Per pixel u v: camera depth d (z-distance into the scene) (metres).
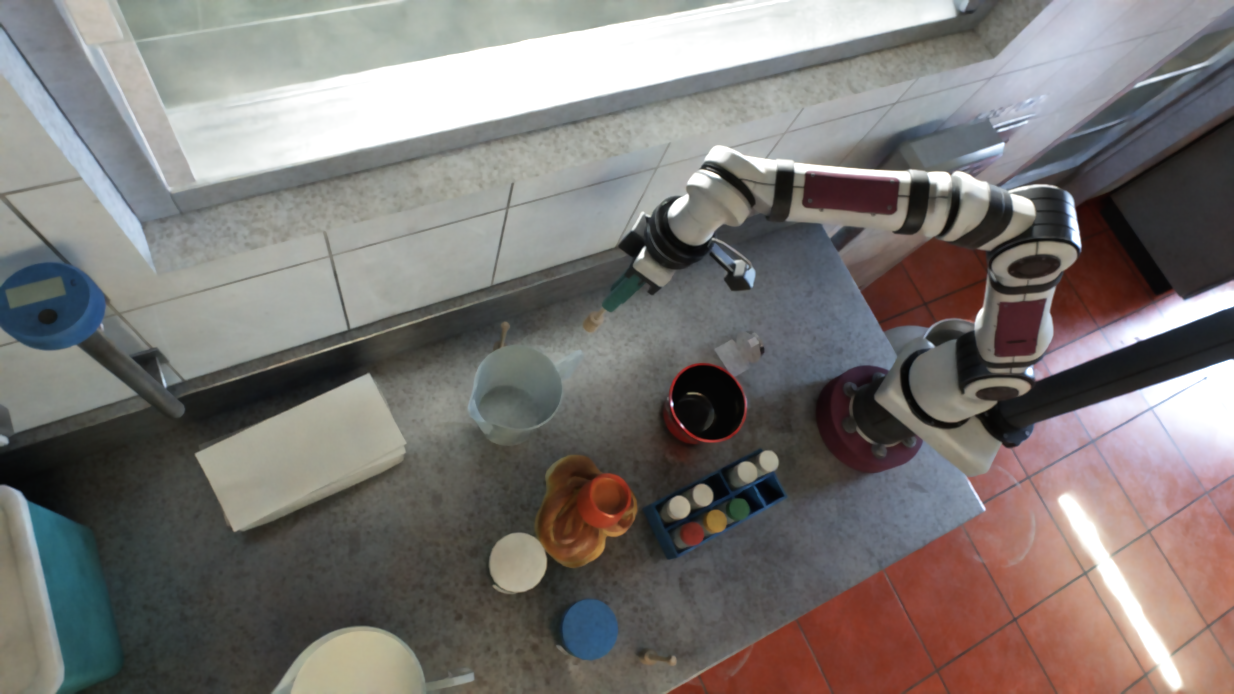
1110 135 2.397
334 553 0.906
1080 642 2.127
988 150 1.108
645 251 0.699
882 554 1.083
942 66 0.963
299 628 0.869
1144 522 2.330
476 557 0.944
